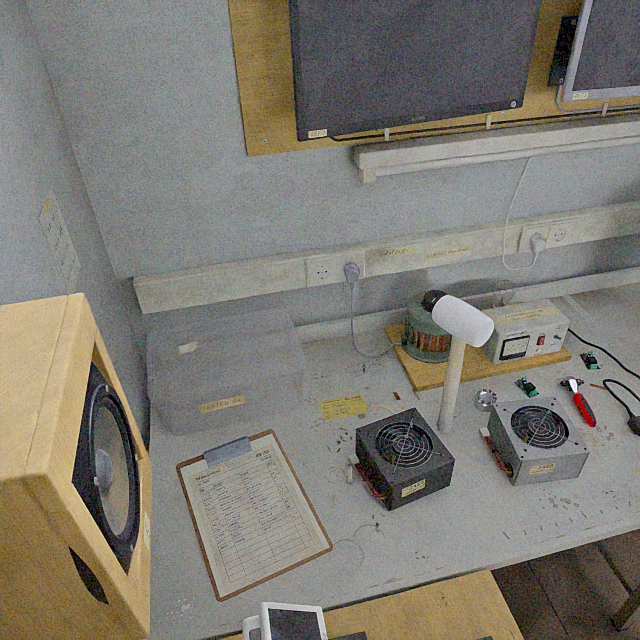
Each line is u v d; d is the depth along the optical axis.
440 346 1.285
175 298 1.239
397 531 0.973
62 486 0.286
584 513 0.983
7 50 0.737
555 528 0.963
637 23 0.965
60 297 0.391
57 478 0.281
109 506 0.391
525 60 0.965
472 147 1.134
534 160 1.270
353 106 0.909
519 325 1.247
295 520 0.994
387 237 1.310
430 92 0.941
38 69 0.872
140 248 1.175
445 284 1.448
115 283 1.195
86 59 0.928
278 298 1.347
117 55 0.936
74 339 0.353
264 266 1.241
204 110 1.028
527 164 1.256
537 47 1.083
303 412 1.215
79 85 0.951
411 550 0.942
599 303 1.493
